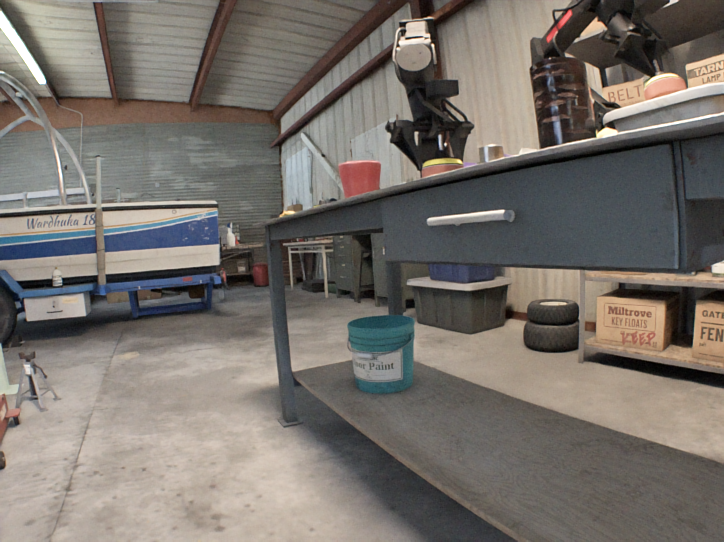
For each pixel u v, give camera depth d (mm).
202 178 7982
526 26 2879
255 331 3596
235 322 4081
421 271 4173
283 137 7828
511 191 512
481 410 1167
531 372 2030
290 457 1366
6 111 6007
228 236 4384
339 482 1192
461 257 612
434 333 3110
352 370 1666
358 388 1445
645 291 1958
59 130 6559
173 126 7644
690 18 1438
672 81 507
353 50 5463
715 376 1499
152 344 3200
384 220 800
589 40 1794
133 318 4581
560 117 442
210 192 8081
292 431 1581
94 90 6495
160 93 7116
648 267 352
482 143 3587
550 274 3036
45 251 3242
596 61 2055
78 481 1095
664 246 334
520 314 3340
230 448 1434
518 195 502
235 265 8364
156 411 1780
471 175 573
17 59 4811
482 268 3064
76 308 3308
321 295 5826
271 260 1599
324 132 6590
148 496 1070
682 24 1493
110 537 844
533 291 3209
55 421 1558
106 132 7014
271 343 3119
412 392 1372
